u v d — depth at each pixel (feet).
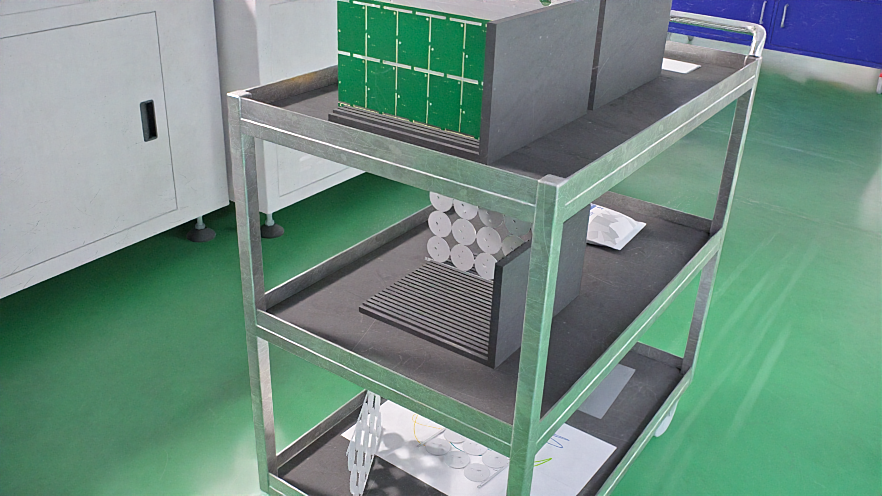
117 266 7.858
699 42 18.315
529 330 3.025
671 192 10.141
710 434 5.944
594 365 3.678
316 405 6.072
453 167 2.968
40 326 6.856
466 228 4.392
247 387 6.232
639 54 4.135
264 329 4.004
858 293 7.973
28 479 5.233
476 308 4.165
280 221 8.920
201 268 7.893
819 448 5.839
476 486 4.572
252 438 5.707
